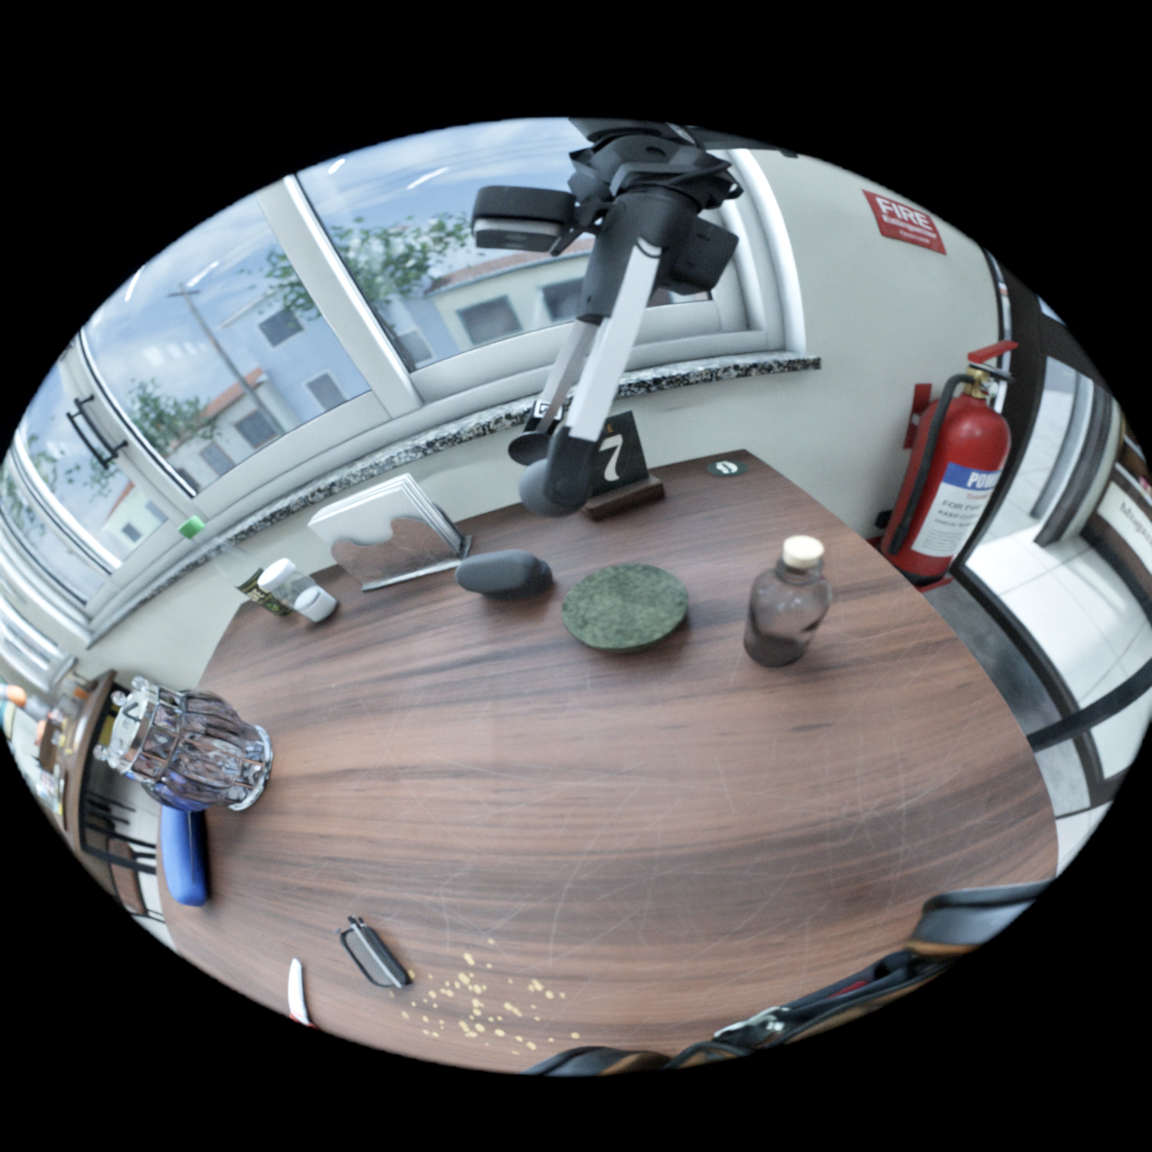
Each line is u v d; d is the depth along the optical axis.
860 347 0.302
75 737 0.432
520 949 0.113
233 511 0.437
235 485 0.408
